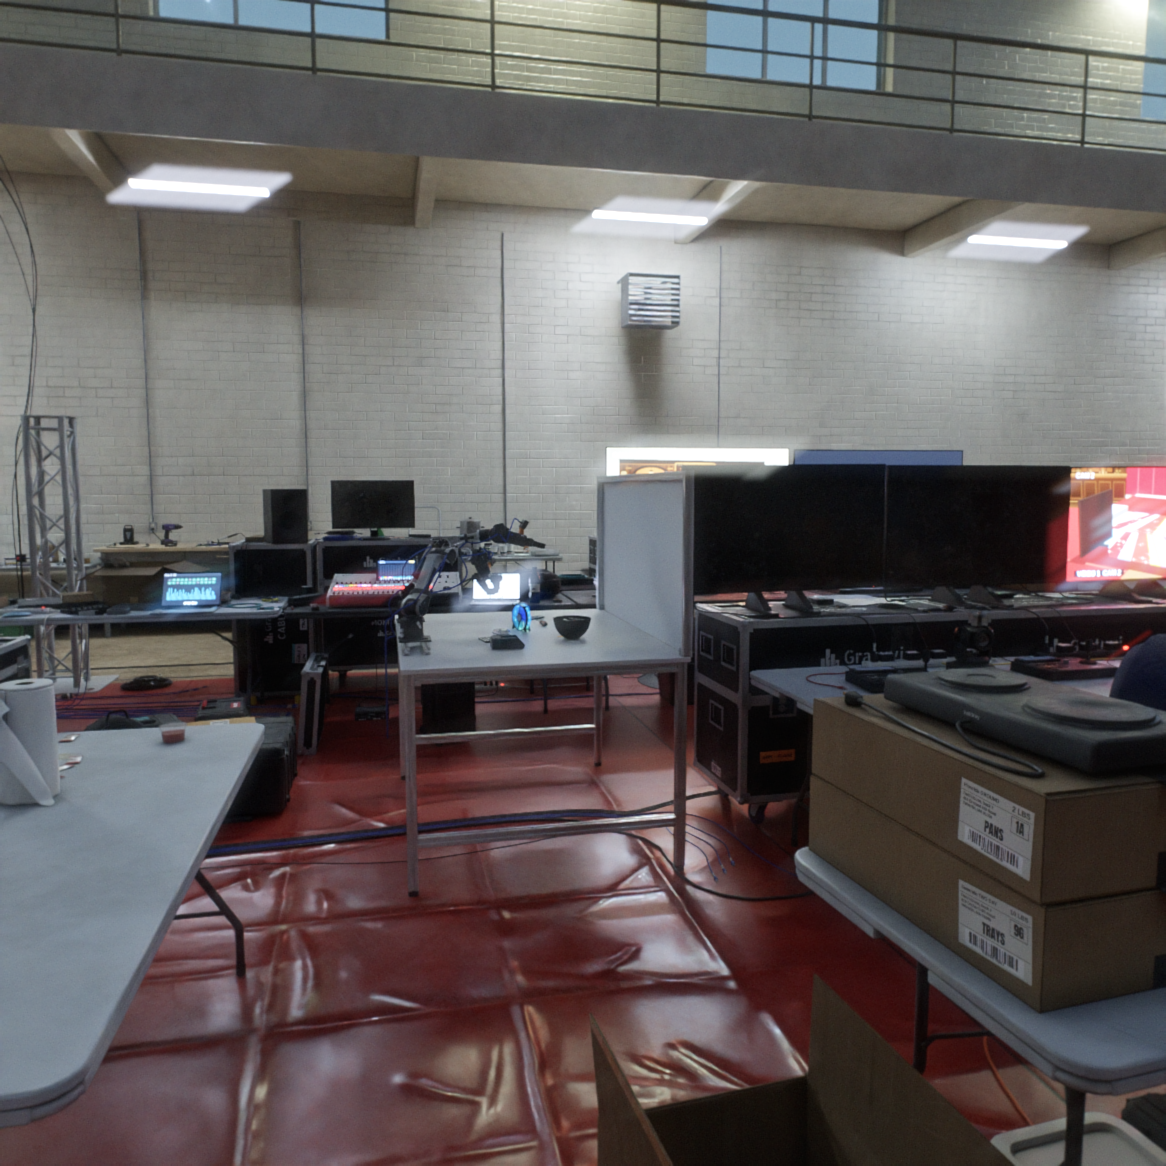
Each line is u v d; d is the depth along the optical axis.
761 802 3.903
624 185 9.520
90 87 7.222
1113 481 4.377
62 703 6.285
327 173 9.144
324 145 7.641
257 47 9.462
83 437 9.463
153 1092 2.230
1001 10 11.242
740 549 3.967
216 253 9.569
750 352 10.964
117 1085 2.256
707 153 8.362
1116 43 11.632
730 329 10.881
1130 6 11.625
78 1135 2.082
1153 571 4.481
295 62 9.555
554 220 10.302
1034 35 11.372
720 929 3.049
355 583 5.955
